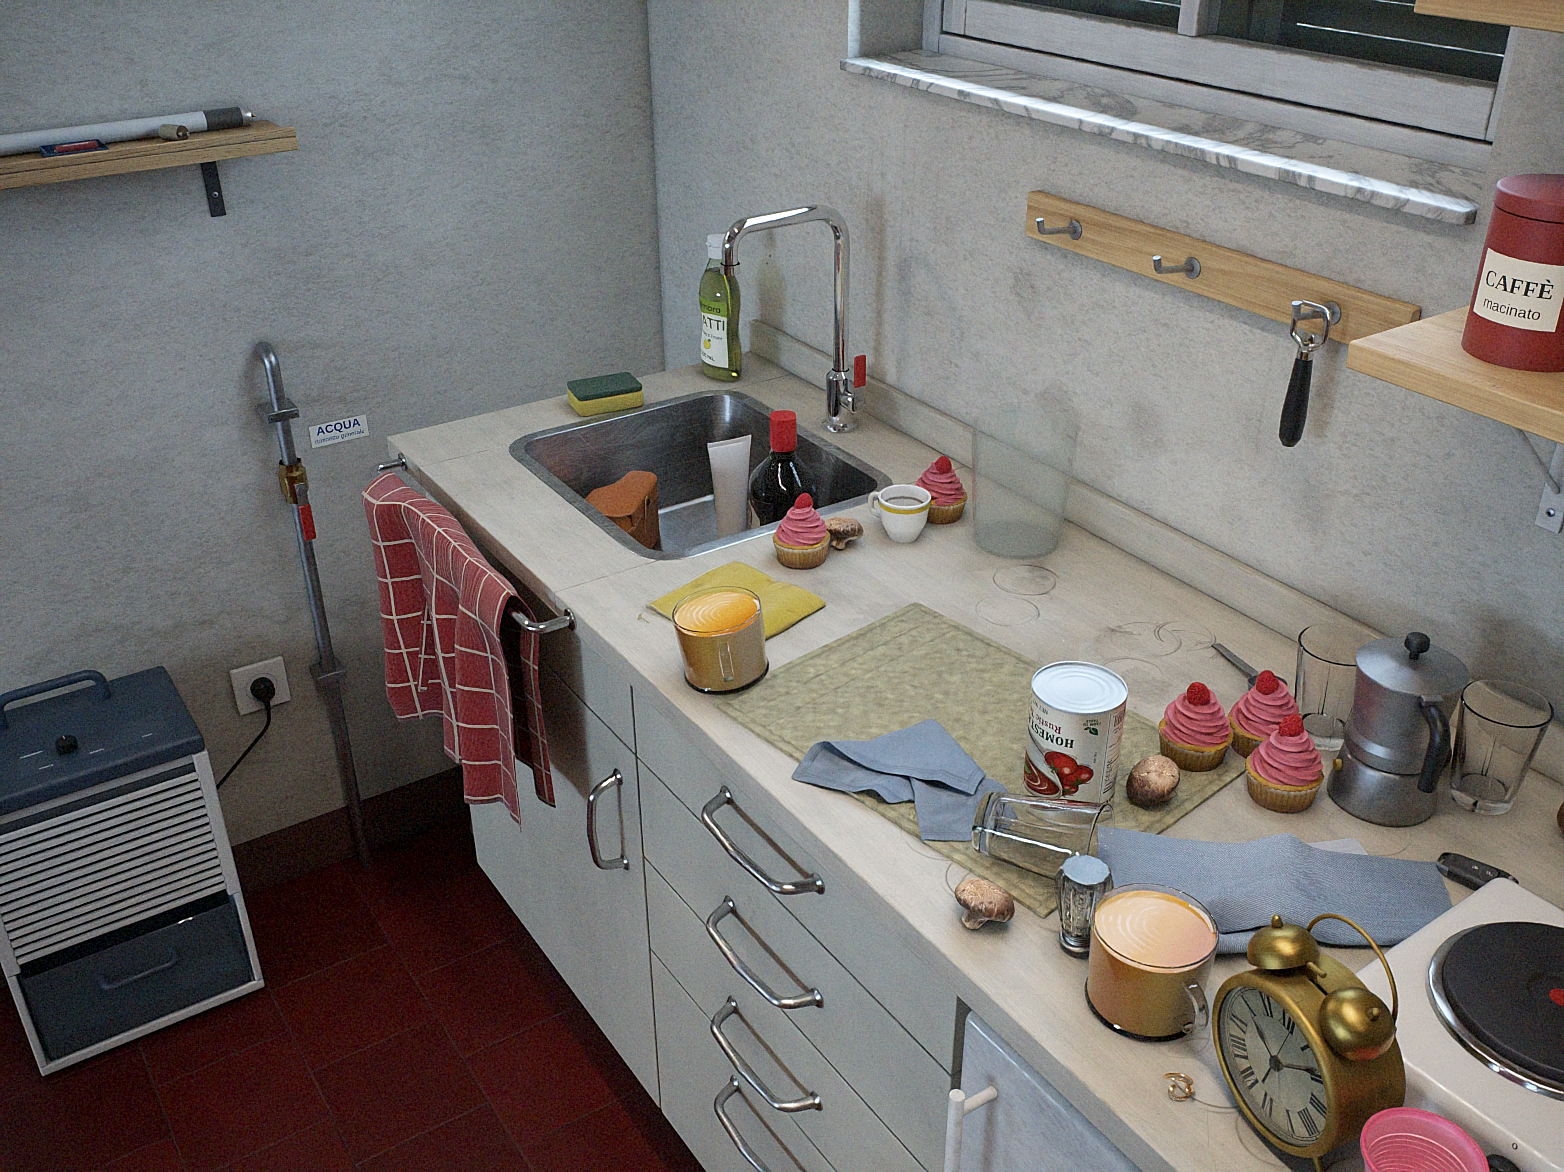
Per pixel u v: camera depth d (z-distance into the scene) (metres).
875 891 1.184
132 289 2.019
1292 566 1.500
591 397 2.033
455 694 1.828
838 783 1.298
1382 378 1.116
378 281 2.207
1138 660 1.480
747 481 1.993
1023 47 1.803
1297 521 1.478
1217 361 1.507
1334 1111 0.886
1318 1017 0.900
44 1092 2.155
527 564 1.670
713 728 1.383
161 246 2.016
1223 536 1.568
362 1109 2.122
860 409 1.956
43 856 2.021
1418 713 1.191
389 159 2.141
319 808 2.536
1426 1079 0.931
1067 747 1.210
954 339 1.859
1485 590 1.320
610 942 1.905
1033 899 1.165
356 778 2.505
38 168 1.779
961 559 1.671
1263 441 1.486
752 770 1.325
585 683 1.714
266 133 1.908
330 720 2.476
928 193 1.821
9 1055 2.217
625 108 2.314
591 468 2.044
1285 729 1.251
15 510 2.053
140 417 2.095
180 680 2.295
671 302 2.469
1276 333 1.435
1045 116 1.594
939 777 1.271
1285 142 1.446
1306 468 1.450
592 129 2.298
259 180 2.052
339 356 2.222
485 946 2.413
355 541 2.364
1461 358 1.097
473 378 2.361
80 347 2.012
